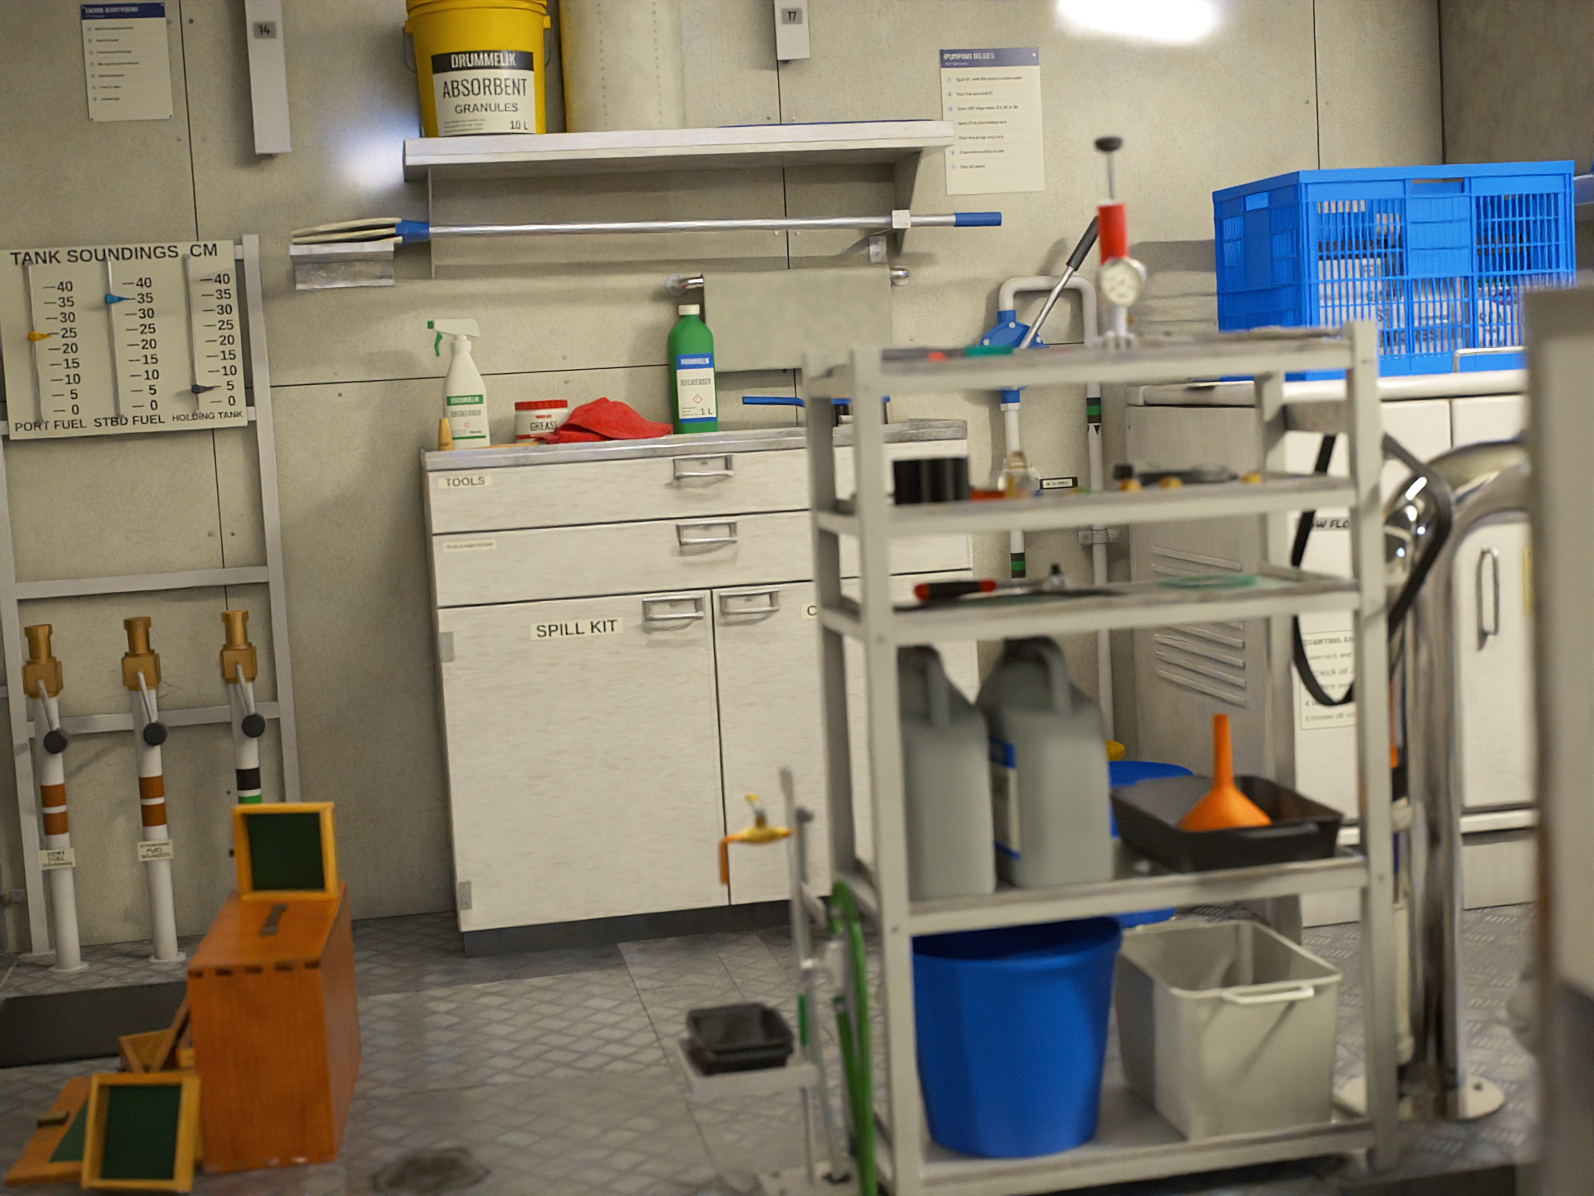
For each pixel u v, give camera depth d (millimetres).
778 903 4025
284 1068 2887
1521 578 3801
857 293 4254
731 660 3908
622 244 4239
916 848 2589
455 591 3804
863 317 4260
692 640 3892
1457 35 4444
